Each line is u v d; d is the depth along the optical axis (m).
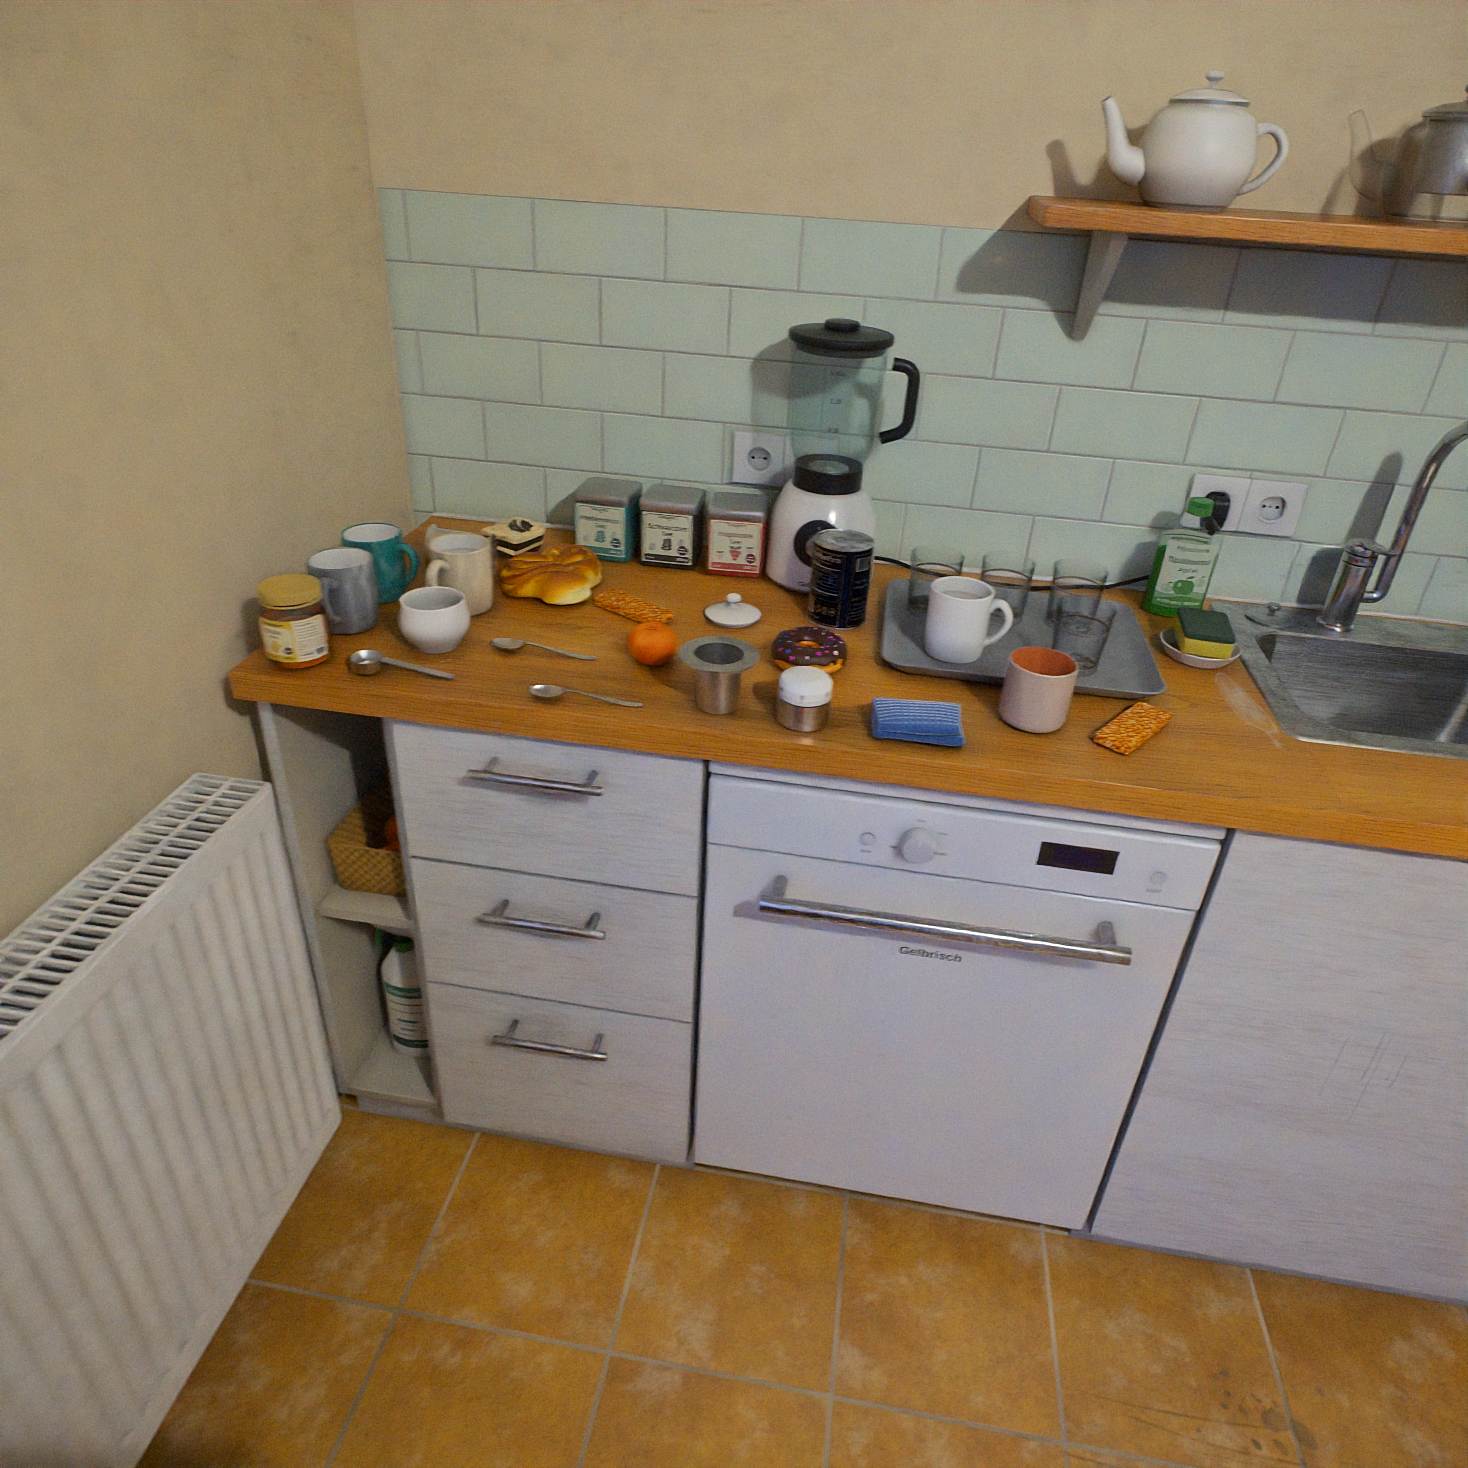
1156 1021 1.317
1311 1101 1.340
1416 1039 1.264
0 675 0.984
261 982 1.270
